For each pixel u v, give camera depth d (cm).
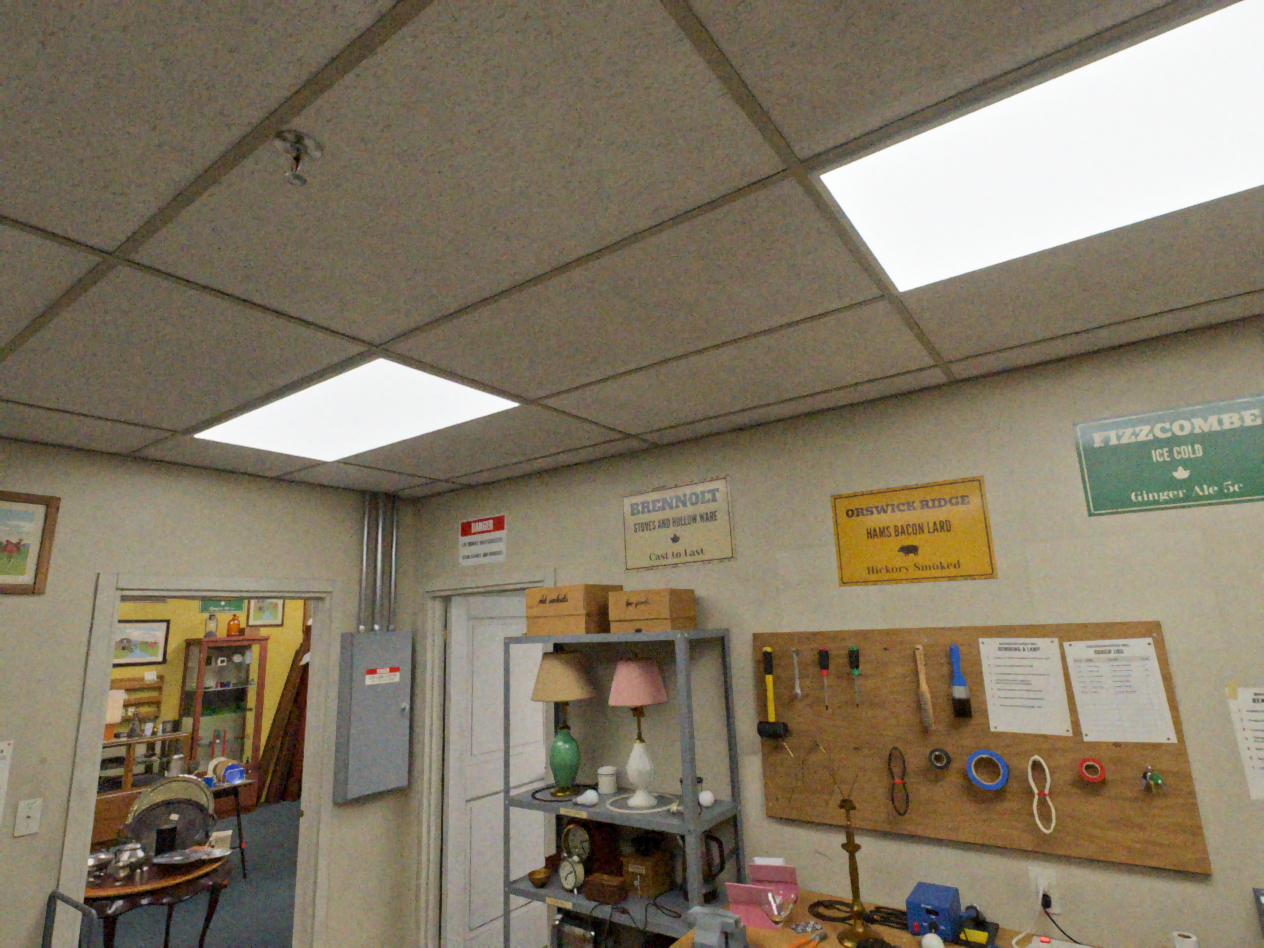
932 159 116.7
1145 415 202.3
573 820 279.0
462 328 177.0
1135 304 179.8
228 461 298.2
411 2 84.5
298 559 335.9
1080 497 208.7
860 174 119.9
